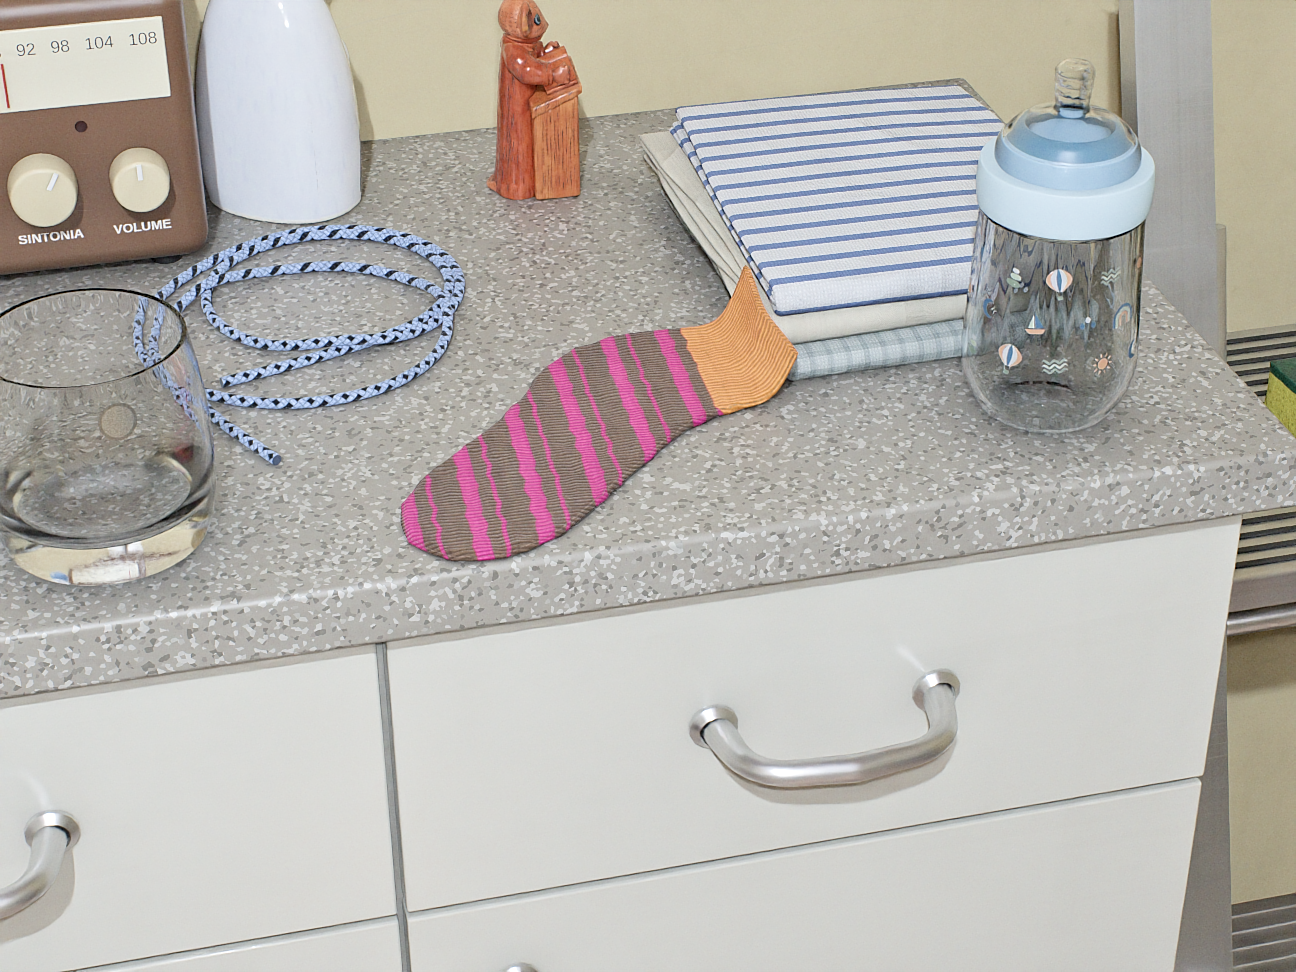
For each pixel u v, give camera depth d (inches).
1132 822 42.46
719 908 41.09
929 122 45.30
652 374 40.07
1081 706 40.71
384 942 39.63
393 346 41.19
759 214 41.89
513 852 39.31
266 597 34.95
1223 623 40.52
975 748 40.62
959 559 38.41
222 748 36.79
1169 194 46.97
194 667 35.19
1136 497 37.87
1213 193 47.18
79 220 42.62
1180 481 37.92
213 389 39.98
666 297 42.64
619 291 42.84
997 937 43.13
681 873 40.48
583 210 45.60
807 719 39.37
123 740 36.27
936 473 37.69
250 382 40.17
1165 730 41.49
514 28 44.36
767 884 41.07
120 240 43.01
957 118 45.53
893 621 38.74
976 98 49.96
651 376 40.01
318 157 44.43
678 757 39.12
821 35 49.81
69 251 42.88
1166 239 47.14
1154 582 39.67
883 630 38.79
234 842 37.79
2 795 36.25
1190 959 50.43
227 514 36.78
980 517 37.32
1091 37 51.39
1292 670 62.56
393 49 47.68
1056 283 36.81
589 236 44.68
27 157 41.68
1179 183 46.97
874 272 40.02
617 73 49.13
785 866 40.96
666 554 36.21
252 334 41.56
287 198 44.76
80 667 34.70
